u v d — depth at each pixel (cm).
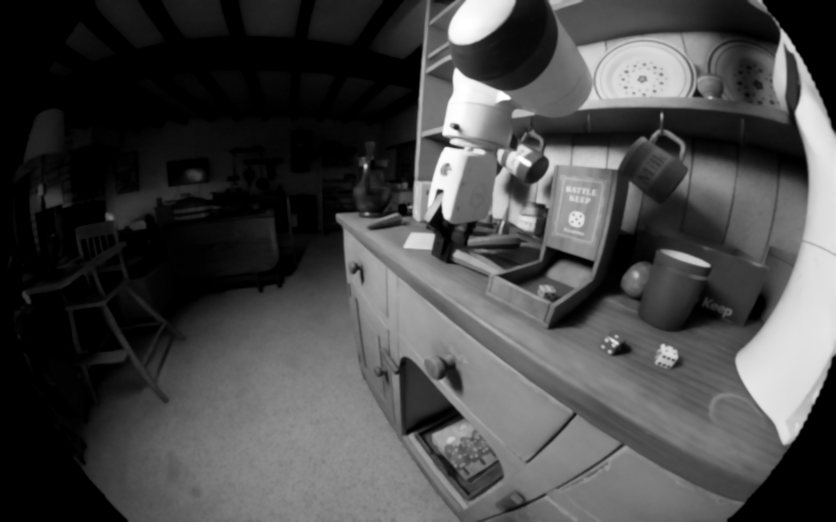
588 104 30.2
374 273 51.7
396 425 63.5
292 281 193.6
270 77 162.3
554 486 13.6
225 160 268.0
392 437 68.2
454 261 34.0
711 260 16.7
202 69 89.2
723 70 12.5
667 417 7.1
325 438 63.0
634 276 21.8
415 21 103.3
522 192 65.1
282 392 80.4
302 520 28.7
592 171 21.6
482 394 23.6
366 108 303.7
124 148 152.7
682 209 29.5
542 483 15.0
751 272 11.6
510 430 19.7
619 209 22.6
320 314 149.3
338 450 59.0
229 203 290.4
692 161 26.1
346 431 68.1
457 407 29.1
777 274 10.0
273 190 328.2
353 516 34.5
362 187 64.5
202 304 131.4
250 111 249.9
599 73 35.1
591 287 23.5
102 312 46.4
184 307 121.2
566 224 25.6
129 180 173.6
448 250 33.2
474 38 11.9
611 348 13.9
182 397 56.4
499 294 23.2
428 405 64.6
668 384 9.5
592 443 11.5
